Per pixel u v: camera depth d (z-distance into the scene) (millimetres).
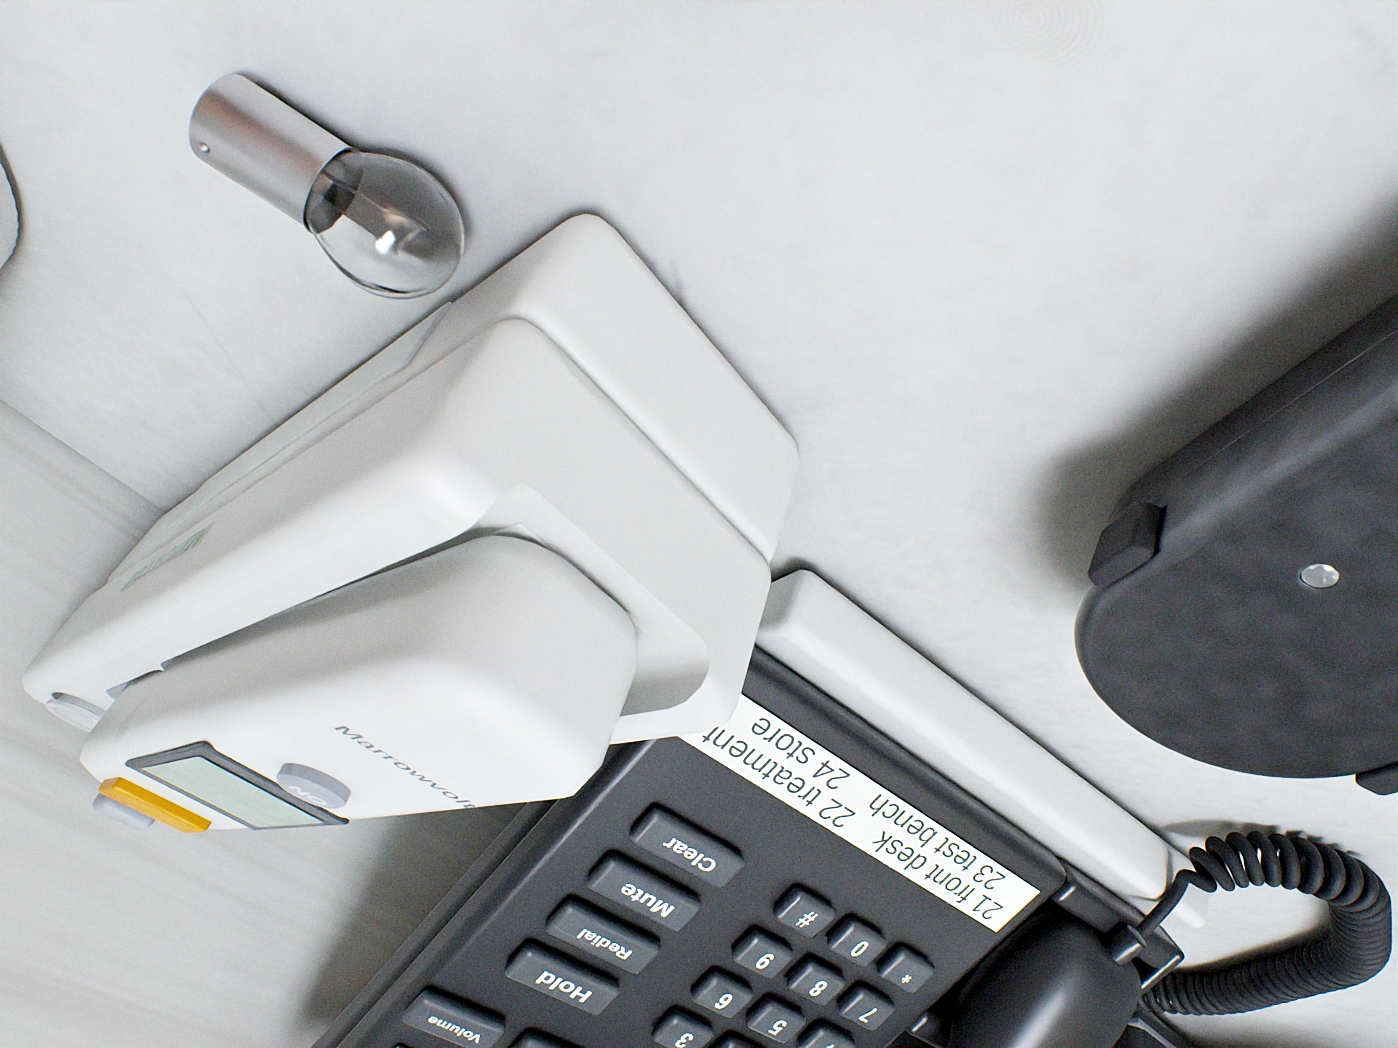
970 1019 246
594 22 122
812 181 131
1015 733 224
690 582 131
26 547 243
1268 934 294
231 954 258
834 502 185
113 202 174
